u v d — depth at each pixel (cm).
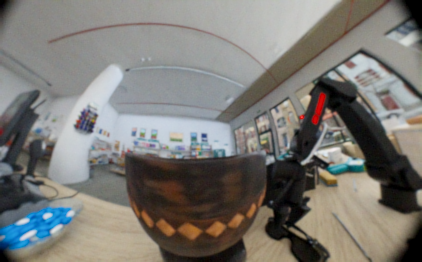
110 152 268.8
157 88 315.2
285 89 225.6
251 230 6.7
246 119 545.7
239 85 335.7
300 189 5.2
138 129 441.8
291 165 9.7
